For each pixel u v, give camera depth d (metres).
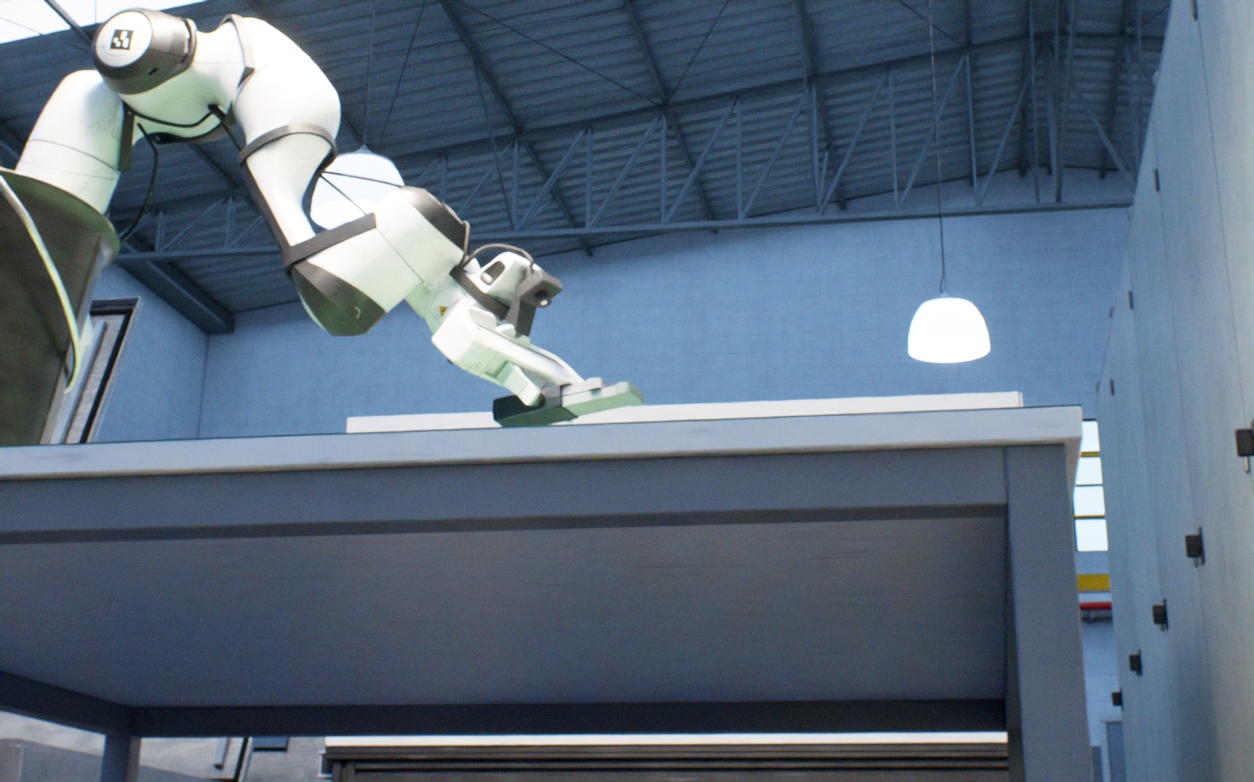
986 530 1.425
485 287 1.961
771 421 1.207
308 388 20.634
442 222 1.957
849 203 20.224
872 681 2.250
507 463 1.243
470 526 1.253
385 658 2.122
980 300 19.546
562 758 3.037
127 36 2.066
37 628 1.949
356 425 3.313
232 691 2.428
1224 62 2.926
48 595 1.757
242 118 2.071
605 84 16.976
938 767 2.934
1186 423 3.692
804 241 20.161
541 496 1.229
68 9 14.642
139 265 18.969
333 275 1.935
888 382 19.410
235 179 17.903
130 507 1.284
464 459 1.239
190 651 2.091
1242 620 3.080
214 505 1.272
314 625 1.905
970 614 1.787
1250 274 2.791
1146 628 4.799
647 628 1.893
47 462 1.298
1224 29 2.907
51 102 2.147
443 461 1.243
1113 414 5.450
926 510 1.188
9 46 15.078
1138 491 4.802
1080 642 1.129
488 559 1.561
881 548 1.495
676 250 20.406
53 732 4.739
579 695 2.418
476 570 1.608
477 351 1.851
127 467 1.284
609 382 19.992
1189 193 3.443
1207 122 3.154
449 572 1.619
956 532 1.434
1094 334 19.184
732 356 19.837
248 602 1.779
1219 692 3.426
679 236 20.460
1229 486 3.142
